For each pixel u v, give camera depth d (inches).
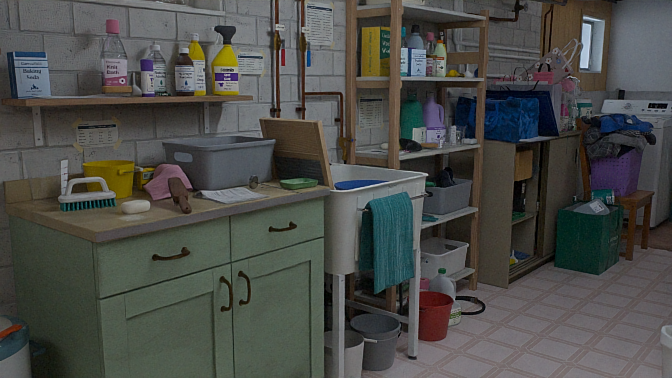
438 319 116.83
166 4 95.97
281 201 79.80
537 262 161.40
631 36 235.28
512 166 143.39
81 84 79.99
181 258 69.75
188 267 70.65
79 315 65.81
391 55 112.55
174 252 68.92
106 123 83.07
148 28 86.45
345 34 118.96
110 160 81.33
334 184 105.26
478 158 141.72
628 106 225.45
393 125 114.28
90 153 82.02
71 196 69.87
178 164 84.48
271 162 90.59
